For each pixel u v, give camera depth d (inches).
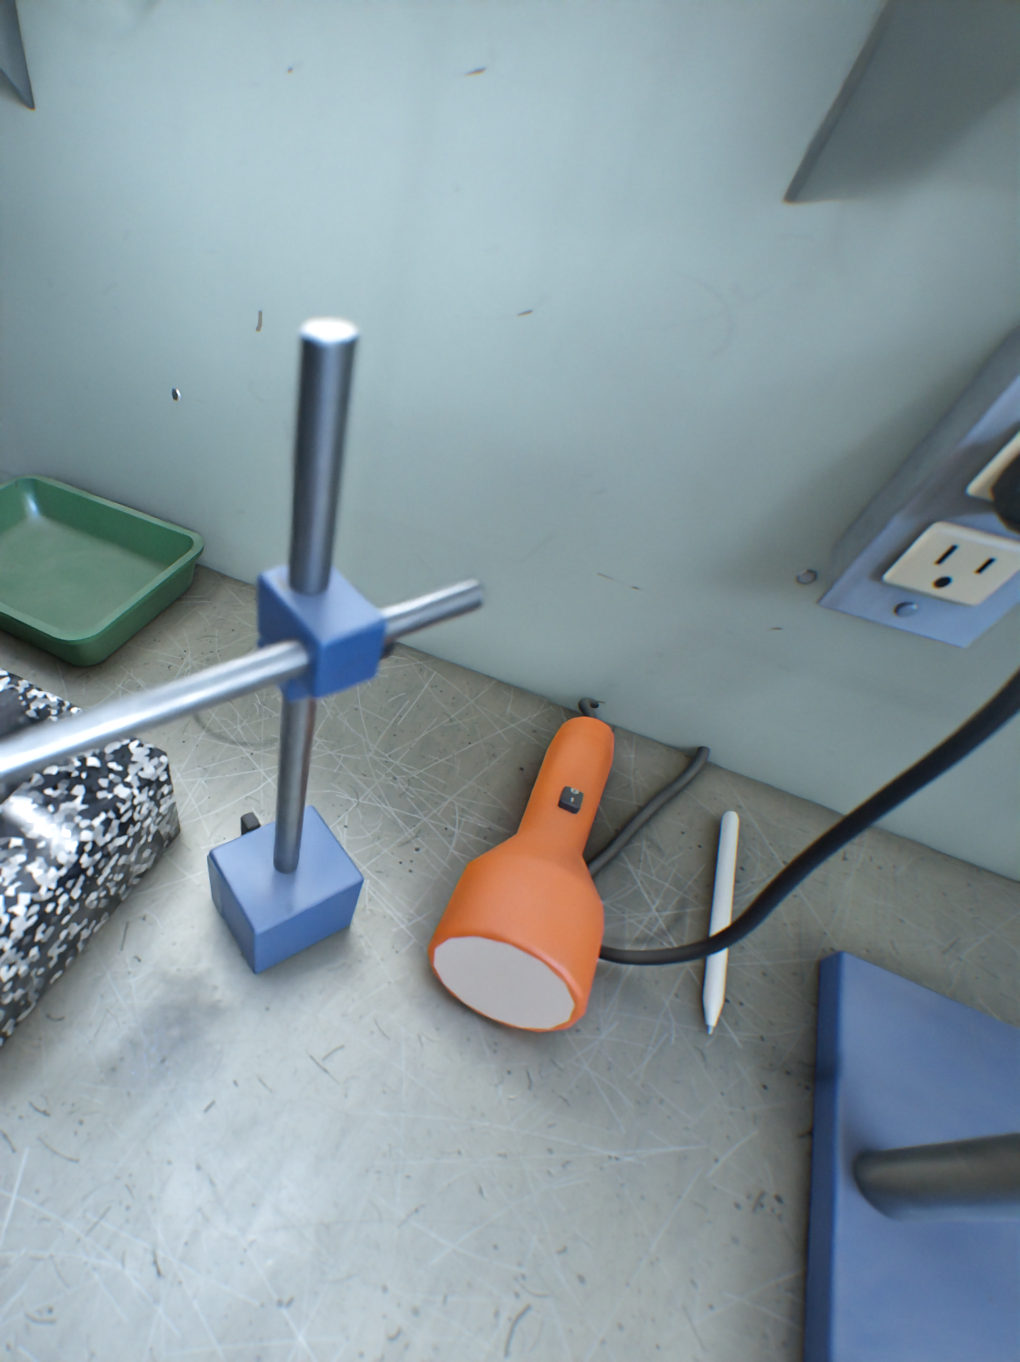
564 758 14.27
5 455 22.96
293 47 11.10
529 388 12.76
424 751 16.23
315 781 15.52
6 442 22.44
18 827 10.98
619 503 13.33
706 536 12.90
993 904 13.82
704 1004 12.13
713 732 15.76
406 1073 11.34
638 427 12.24
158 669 17.94
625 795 15.48
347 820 14.80
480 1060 11.51
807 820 15.14
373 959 12.68
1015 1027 11.54
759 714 14.83
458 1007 12.11
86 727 5.58
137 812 12.06
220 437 17.50
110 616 16.94
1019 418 8.35
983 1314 8.95
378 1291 9.42
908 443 10.42
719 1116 11.03
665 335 11.11
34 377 19.62
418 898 13.56
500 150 10.60
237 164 12.78
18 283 17.55
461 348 12.91
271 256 13.62
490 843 14.50
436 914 13.34
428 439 14.52
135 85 12.77
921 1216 9.14
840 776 14.83
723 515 12.49
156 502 20.54
